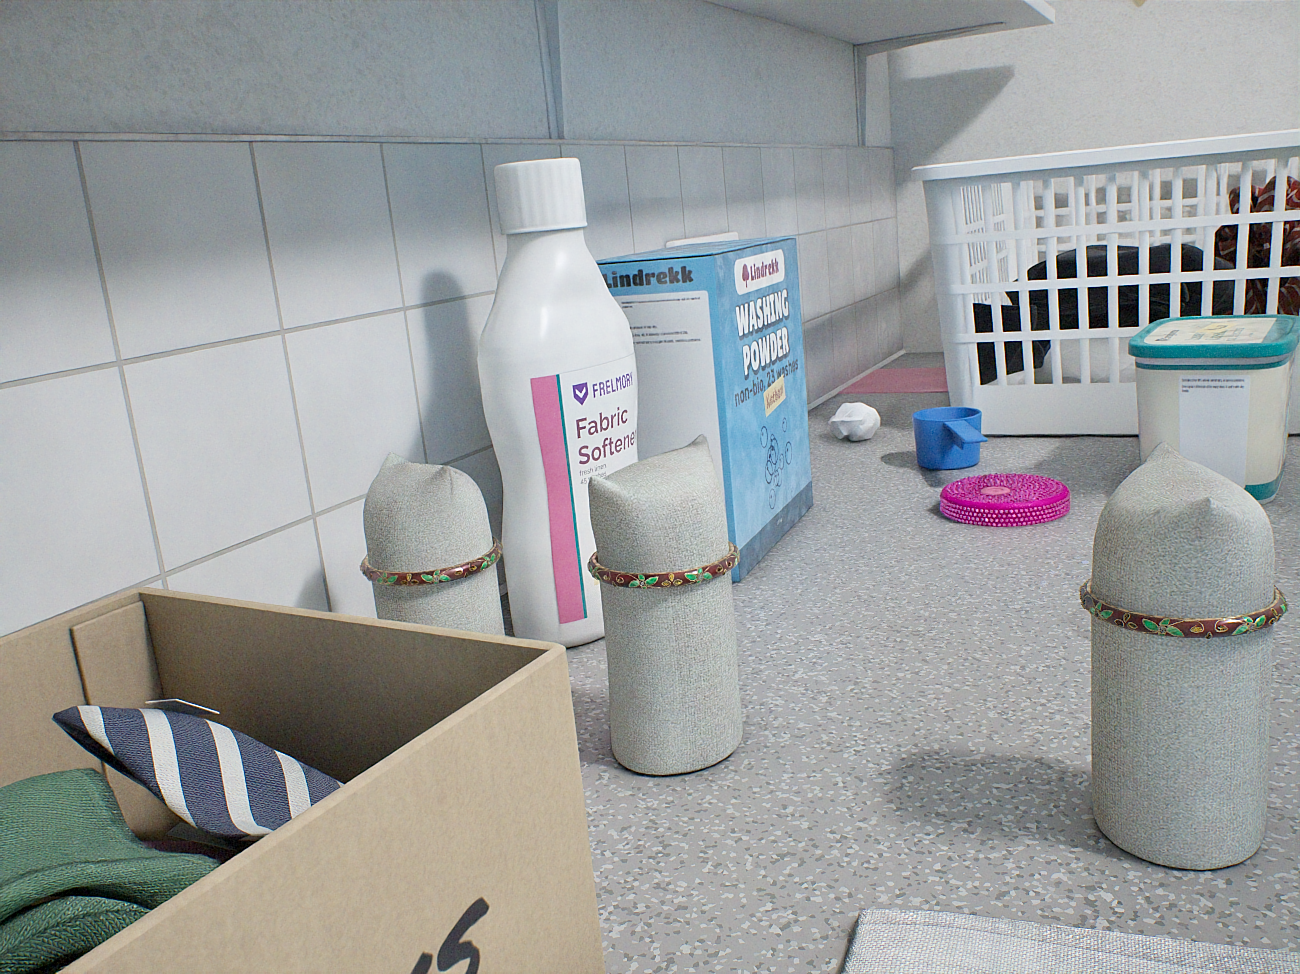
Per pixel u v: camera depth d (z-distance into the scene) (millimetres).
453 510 515
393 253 657
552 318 616
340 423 621
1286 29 1377
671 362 717
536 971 300
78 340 477
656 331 716
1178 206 946
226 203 547
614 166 888
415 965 257
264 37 575
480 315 735
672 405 724
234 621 376
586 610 649
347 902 238
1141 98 1469
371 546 525
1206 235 945
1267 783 398
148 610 399
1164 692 383
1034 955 346
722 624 490
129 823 397
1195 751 383
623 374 658
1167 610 376
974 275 1262
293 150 585
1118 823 405
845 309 1427
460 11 720
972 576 707
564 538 635
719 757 499
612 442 656
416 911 258
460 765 270
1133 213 1453
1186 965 335
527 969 297
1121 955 342
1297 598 620
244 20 563
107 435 491
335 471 619
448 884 267
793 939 377
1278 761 456
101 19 491
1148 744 390
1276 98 1400
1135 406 1013
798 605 687
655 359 721
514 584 648
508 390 613
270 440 576
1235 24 1400
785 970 362
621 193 899
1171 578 371
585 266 633
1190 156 930
